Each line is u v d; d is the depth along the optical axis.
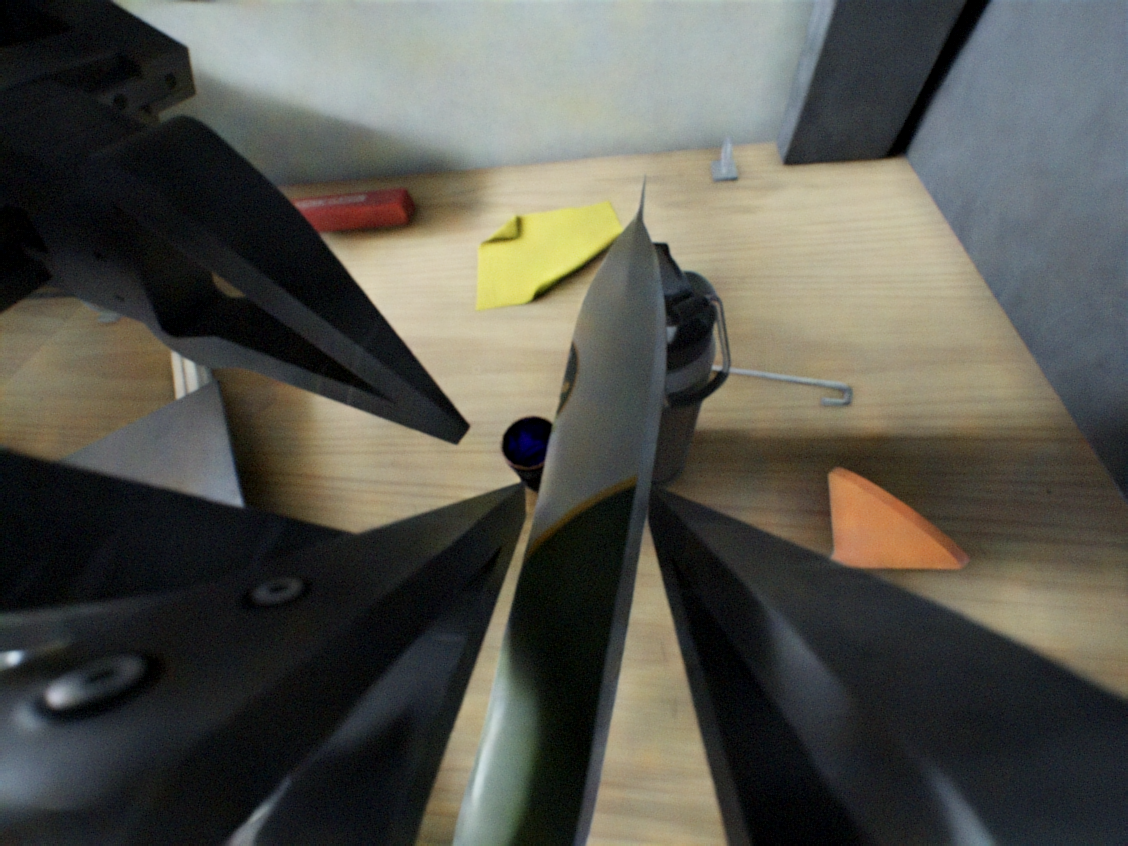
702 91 0.690
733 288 0.565
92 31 0.079
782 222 0.625
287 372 0.096
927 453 0.411
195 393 0.534
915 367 0.464
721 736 0.054
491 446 0.479
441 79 0.705
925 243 0.564
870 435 0.429
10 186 0.067
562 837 0.063
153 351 0.649
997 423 0.419
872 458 0.416
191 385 0.552
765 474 0.421
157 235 0.078
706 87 0.685
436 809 0.314
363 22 0.647
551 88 0.703
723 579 0.052
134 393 0.603
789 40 0.625
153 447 0.494
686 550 0.067
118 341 0.674
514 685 0.072
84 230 0.072
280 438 0.524
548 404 0.501
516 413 0.499
